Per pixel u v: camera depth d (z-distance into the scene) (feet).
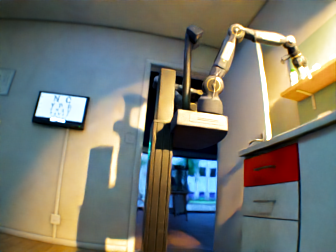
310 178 2.373
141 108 7.710
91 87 7.566
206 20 7.827
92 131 7.138
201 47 9.184
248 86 6.332
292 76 4.623
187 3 7.104
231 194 6.523
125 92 7.799
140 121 7.566
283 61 3.687
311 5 4.453
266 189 3.218
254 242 3.205
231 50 3.639
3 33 7.342
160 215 3.409
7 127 6.459
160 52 8.629
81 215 6.289
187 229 12.492
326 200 2.056
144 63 8.317
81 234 6.111
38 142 6.603
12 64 7.096
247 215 3.582
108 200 6.623
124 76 7.972
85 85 7.536
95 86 7.610
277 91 5.826
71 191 6.432
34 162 6.392
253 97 5.988
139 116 7.621
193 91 5.374
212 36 8.671
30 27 7.693
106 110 7.453
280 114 5.604
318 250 1.968
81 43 7.982
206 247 7.664
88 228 6.219
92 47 8.034
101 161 6.929
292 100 5.164
